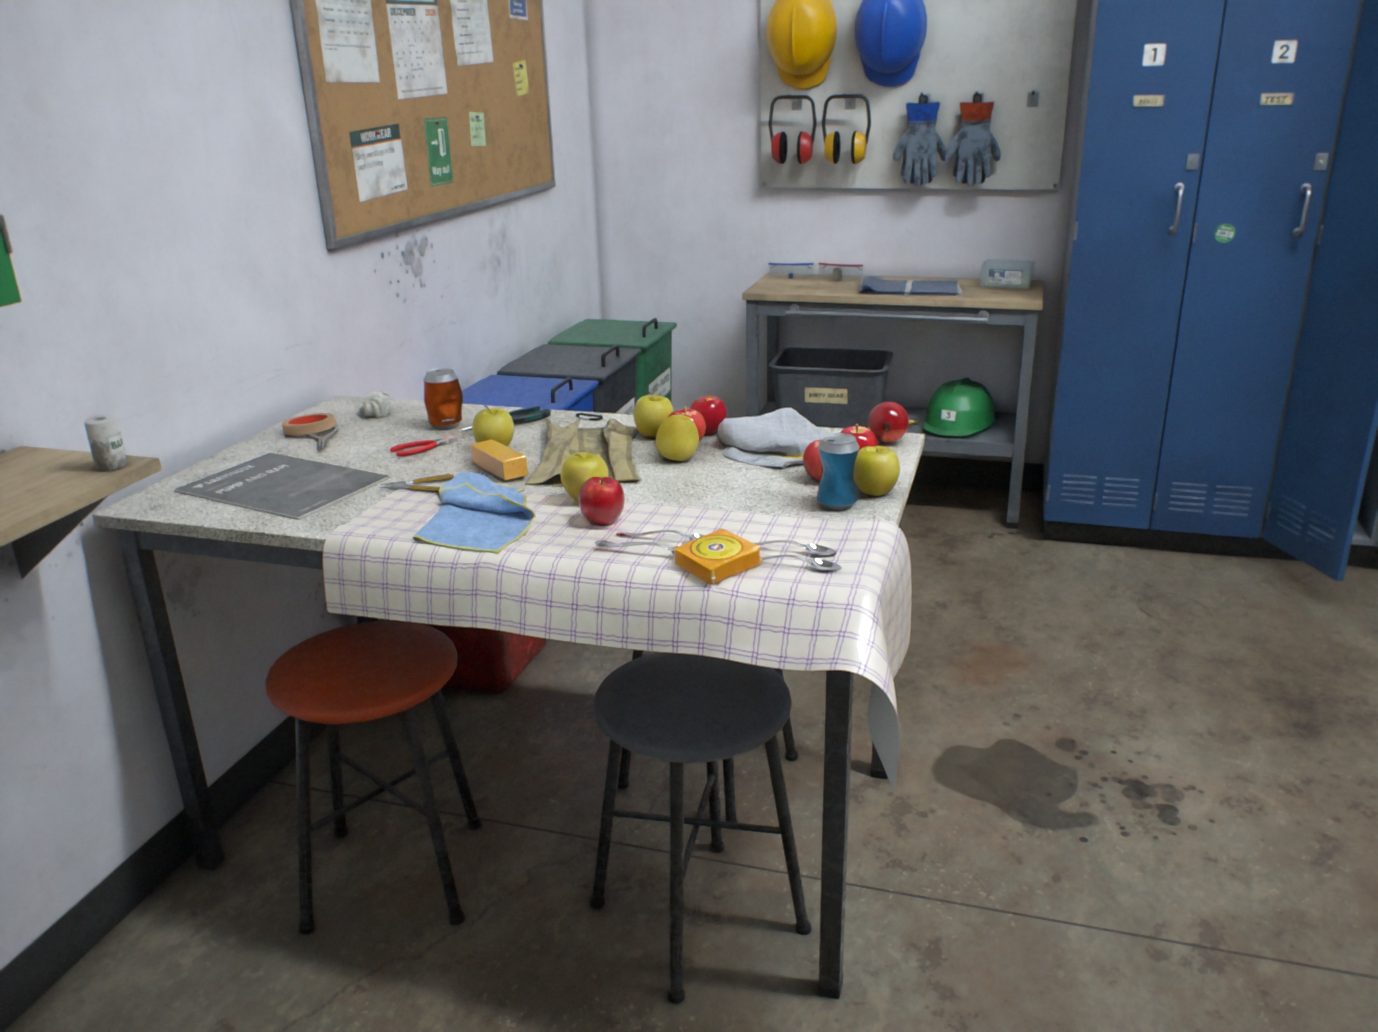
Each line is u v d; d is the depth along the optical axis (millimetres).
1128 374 3122
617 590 1541
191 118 1979
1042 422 3698
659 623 1518
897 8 3198
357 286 2516
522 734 2498
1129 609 2981
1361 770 2299
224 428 2133
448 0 2757
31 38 1653
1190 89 2818
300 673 1862
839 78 3455
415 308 2764
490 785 2325
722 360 3937
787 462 1917
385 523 1732
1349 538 2874
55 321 1738
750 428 2007
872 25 3234
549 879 2054
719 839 2099
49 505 1454
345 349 2493
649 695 1772
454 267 2935
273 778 2367
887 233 3611
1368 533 3145
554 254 3547
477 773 2366
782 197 3663
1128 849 2091
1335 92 2732
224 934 1944
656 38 3587
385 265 2618
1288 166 2820
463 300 2998
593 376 3043
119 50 1812
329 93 2330
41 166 1689
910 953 1863
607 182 3813
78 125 1748
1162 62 2813
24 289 1680
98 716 1893
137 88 1855
